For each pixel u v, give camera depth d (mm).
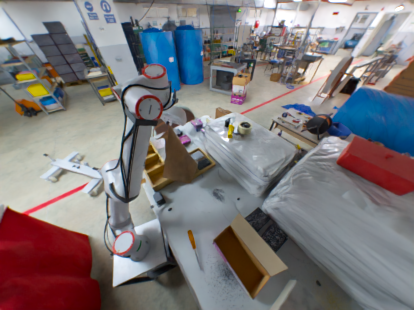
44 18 5184
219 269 642
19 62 2883
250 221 722
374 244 396
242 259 668
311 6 9003
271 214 752
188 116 1690
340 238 472
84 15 2686
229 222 795
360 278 485
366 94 2182
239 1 6206
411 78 2555
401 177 391
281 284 602
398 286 387
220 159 1051
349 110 2288
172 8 7400
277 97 4216
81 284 1054
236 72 3728
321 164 521
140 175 481
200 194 923
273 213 733
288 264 652
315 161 532
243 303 562
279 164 750
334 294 575
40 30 5288
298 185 525
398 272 372
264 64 7214
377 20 7228
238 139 909
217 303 563
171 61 3915
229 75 4213
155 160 1136
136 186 493
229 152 899
